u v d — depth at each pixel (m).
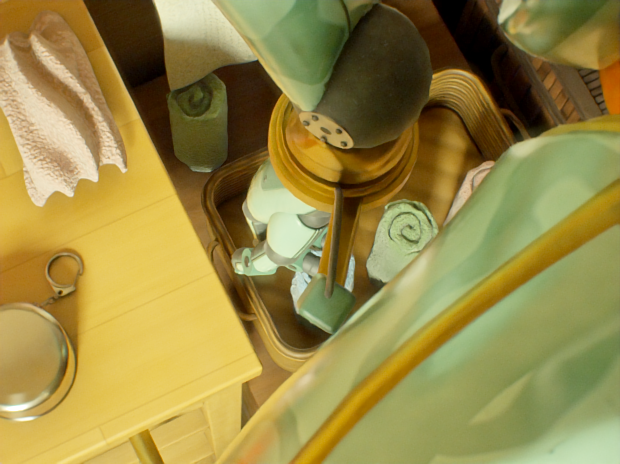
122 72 1.113
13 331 0.700
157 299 0.746
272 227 0.599
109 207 0.760
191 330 0.742
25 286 0.744
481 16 1.133
